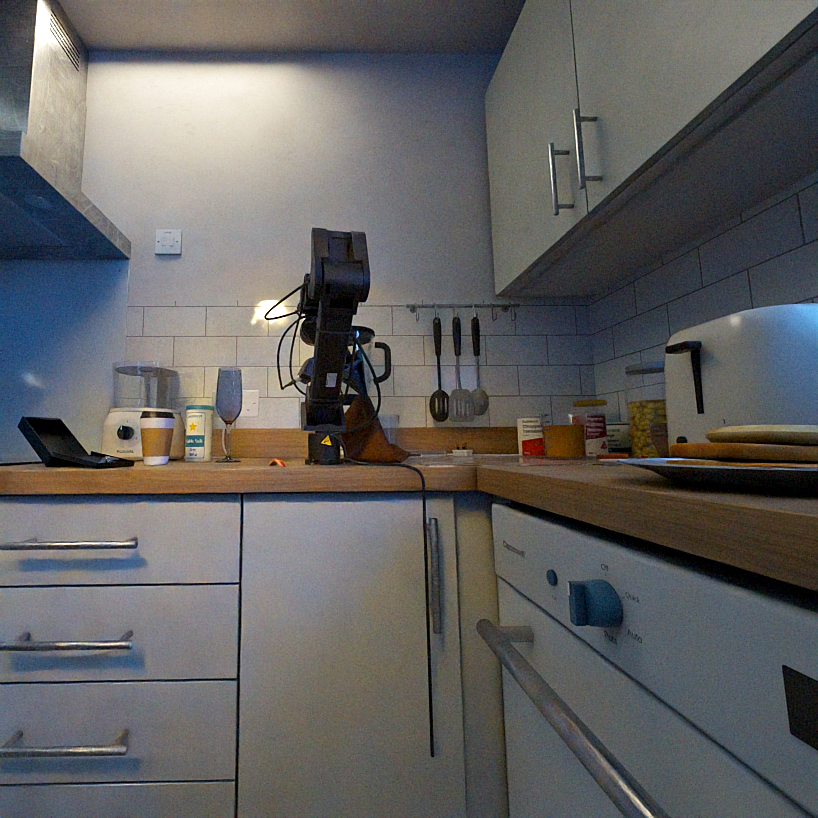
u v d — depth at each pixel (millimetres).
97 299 1307
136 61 1414
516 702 541
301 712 628
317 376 714
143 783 615
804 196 729
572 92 887
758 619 231
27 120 1116
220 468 661
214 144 1383
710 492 291
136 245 1338
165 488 645
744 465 301
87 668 631
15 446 1250
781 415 435
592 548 377
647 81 679
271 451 1250
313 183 1372
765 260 795
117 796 611
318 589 650
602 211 829
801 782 211
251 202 1361
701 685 267
